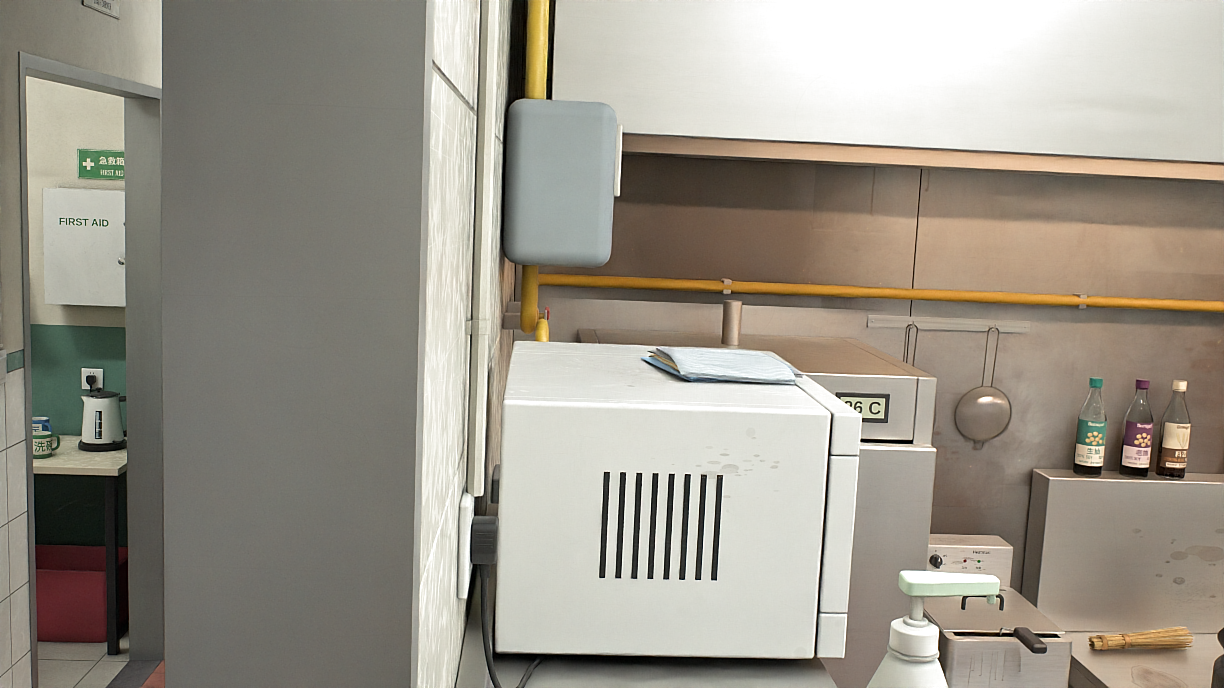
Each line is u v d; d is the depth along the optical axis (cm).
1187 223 296.9
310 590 60.1
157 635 442.2
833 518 116.8
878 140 188.0
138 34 393.1
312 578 60.0
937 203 292.3
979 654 250.9
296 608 60.1
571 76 183.7
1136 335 300.0
